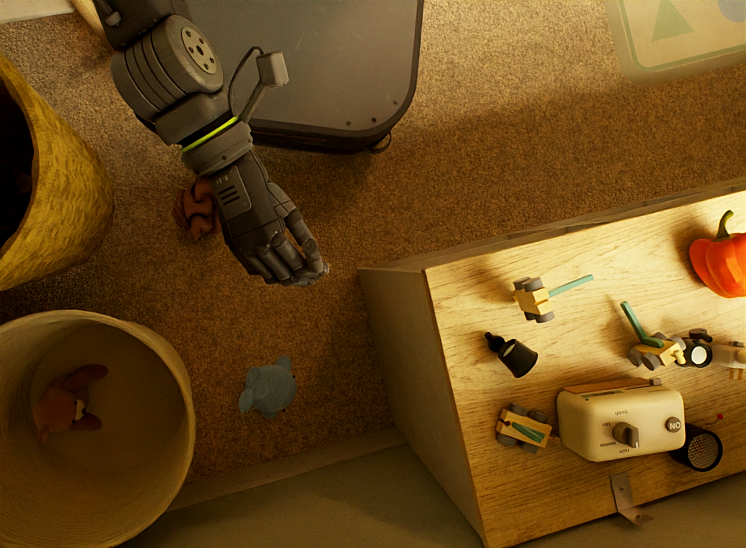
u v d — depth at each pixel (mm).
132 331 1005
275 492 1194
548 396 782
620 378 798
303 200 1343
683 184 1488
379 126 1116
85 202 1024
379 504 1031
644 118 1468
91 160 1113
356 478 1169
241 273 1326
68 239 996
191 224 1274
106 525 1069
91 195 1052
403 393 1152
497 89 1408
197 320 1313
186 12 534
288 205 543
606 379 795
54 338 1225
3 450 1131
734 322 822
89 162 1070
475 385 767
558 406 766
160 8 495
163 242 1299
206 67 505
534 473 782
